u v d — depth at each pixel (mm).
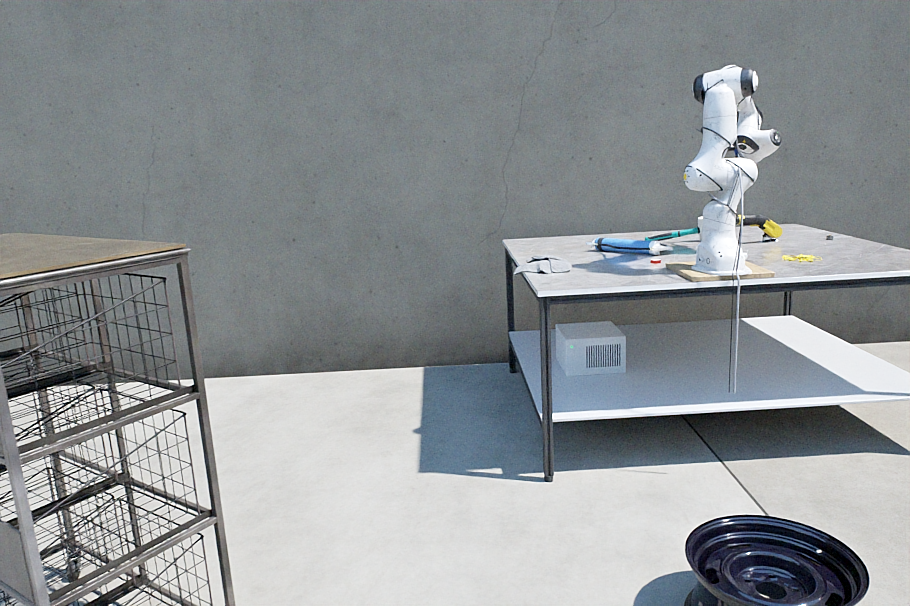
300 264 3819
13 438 1245
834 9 3570
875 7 3571
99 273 1348
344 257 3815
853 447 2721
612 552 2121
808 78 3644
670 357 3171
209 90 3610
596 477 2589
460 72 3610
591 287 2415
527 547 2170
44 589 1313
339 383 3762
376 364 3953
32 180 3697
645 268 2700
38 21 3523
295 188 3728
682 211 3788
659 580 1978
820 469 2562
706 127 2448
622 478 2572
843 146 3724
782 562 1816
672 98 3656
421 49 3582
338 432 3117
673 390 2768
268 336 3907
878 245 2934
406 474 2689
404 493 2544
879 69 3640
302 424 3229
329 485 2633
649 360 3144
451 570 2074
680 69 3624
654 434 2930
